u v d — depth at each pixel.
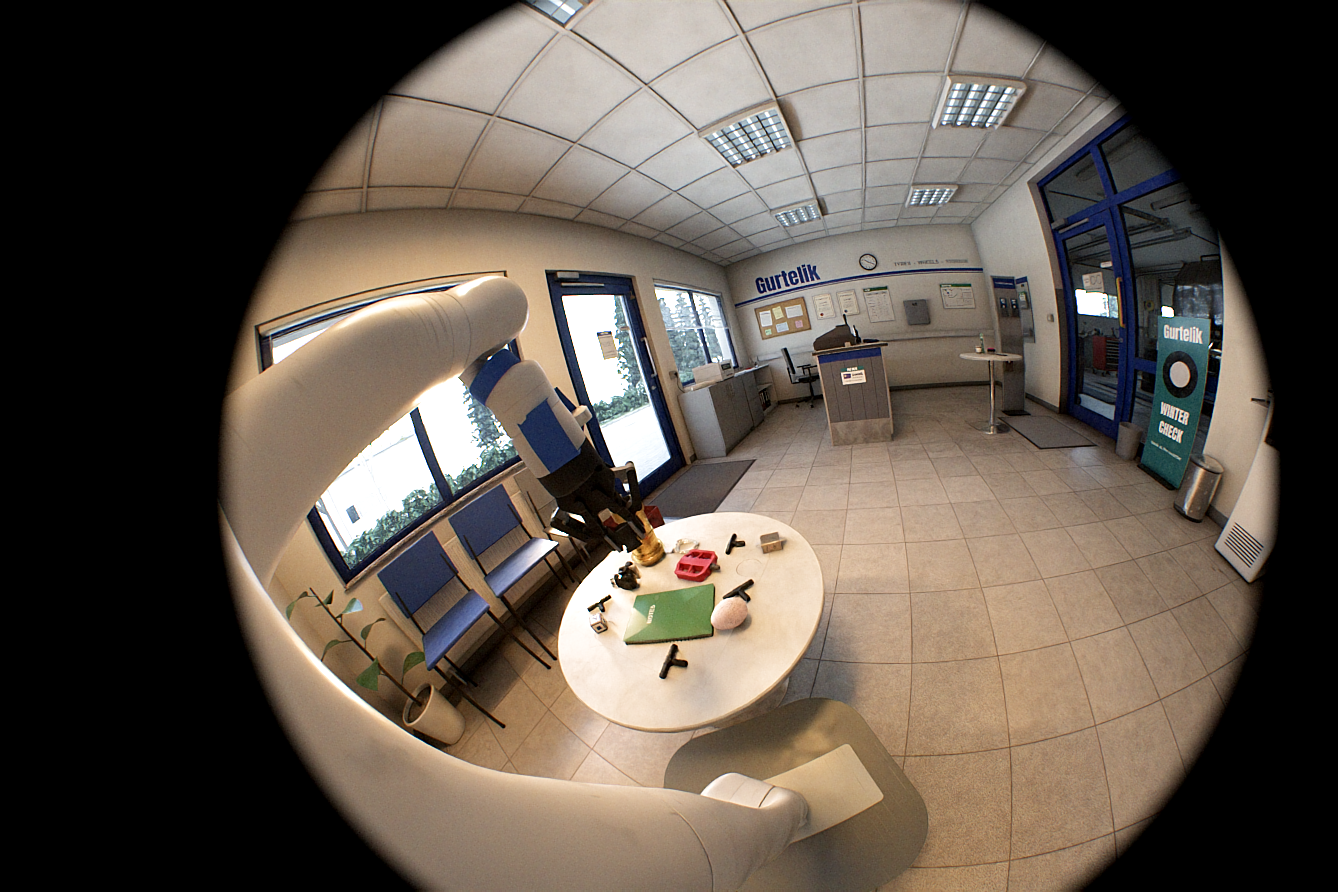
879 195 1.979
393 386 0.053
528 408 0.200
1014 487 1.259
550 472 0.233
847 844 0.170
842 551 1.342
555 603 1.406
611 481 0.300
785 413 4.395
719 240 3.040
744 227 2.766
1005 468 1.461
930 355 3.761
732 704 0.353
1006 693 0.437
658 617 0.555
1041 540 0.851
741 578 0.638
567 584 1.579
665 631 0.514
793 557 0.661
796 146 1.176
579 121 0.492
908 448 2.182
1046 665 0.420
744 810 0.096
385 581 0.477
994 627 0.659
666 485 2.806
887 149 1.100
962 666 0.603
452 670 0.728
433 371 0.079
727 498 2.207
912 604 0.921
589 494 0.292
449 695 0.637
